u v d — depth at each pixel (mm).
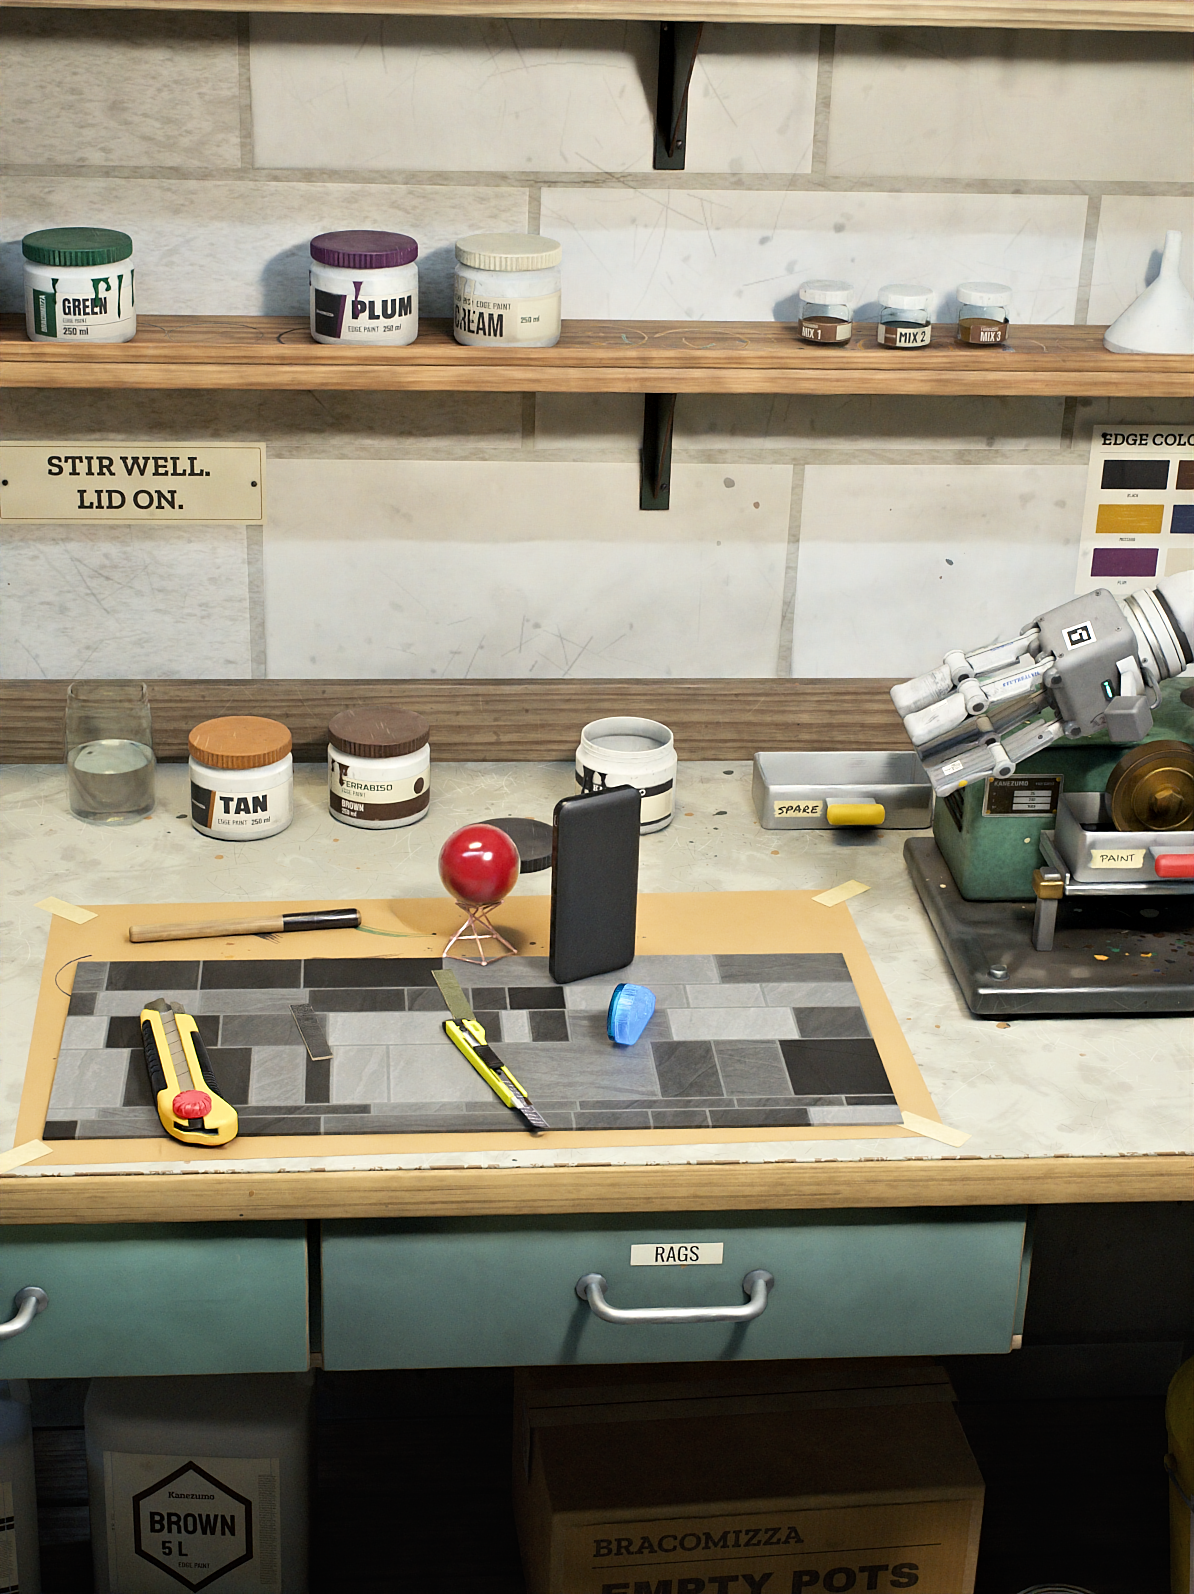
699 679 2226
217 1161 1642
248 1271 1674
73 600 2160
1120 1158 1686
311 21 1984
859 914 1986
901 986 1883
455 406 2118
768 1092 1735
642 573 2192
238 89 2002
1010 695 1761
